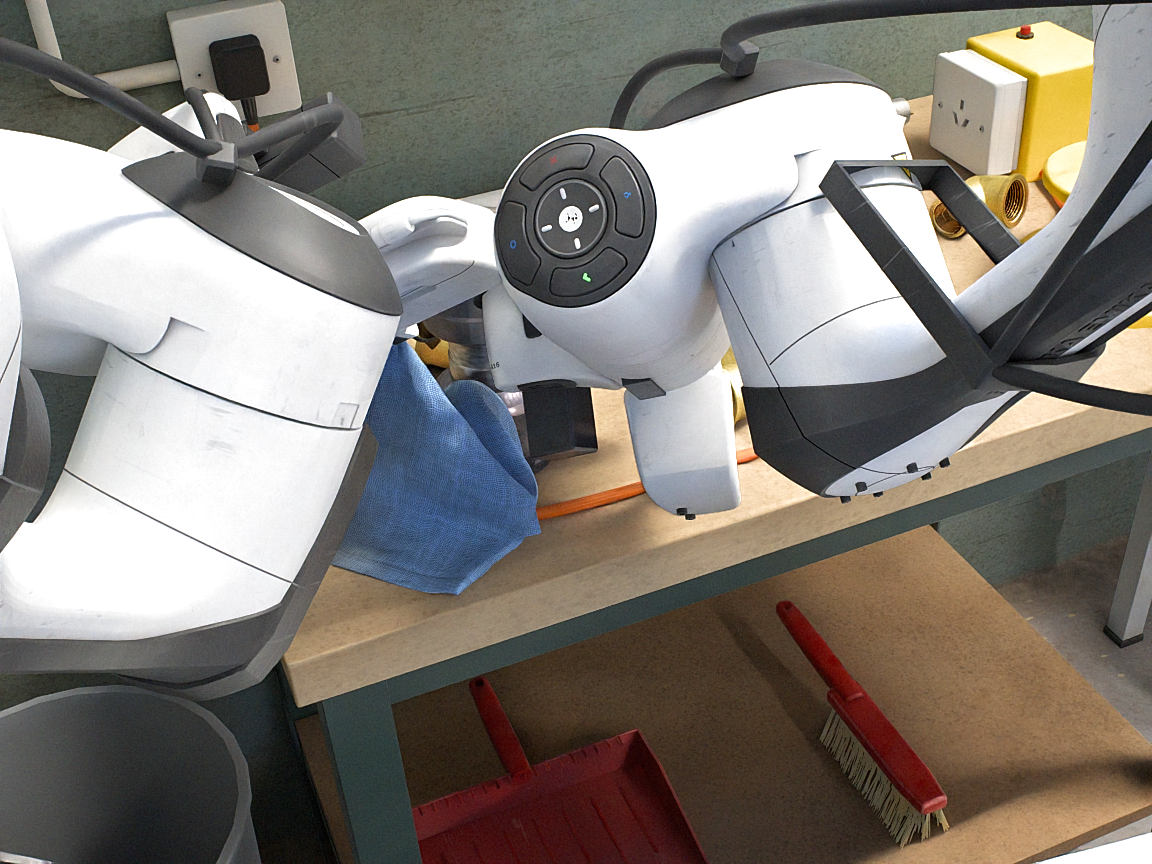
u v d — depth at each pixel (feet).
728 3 4.058
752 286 1.871
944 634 4.914
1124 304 1.563
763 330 1.863
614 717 4.687
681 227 1.795
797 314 1.826
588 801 4.391
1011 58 3.851
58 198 1.542
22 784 3.971
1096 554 6.152
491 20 3.806
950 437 1.818
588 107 4.059
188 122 2.036
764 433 1.883
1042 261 1.565
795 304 1.828
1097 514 6.042
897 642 4.895
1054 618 5.875
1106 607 5.910
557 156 1.815
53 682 4.383
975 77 3.823
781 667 4.830
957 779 4.389
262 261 1.525
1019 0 1.325
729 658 4.880
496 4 3.787
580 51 3.957
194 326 1.528
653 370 2.158
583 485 2.932
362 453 1.744
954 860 4.143
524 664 4.915
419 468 2.678
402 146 3.898
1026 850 4.156
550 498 2.902
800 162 1.838
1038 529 5.934
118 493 1.560
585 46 3.954
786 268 1.836
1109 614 5.874
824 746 4.531
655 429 2.423
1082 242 1.453
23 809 4.004
